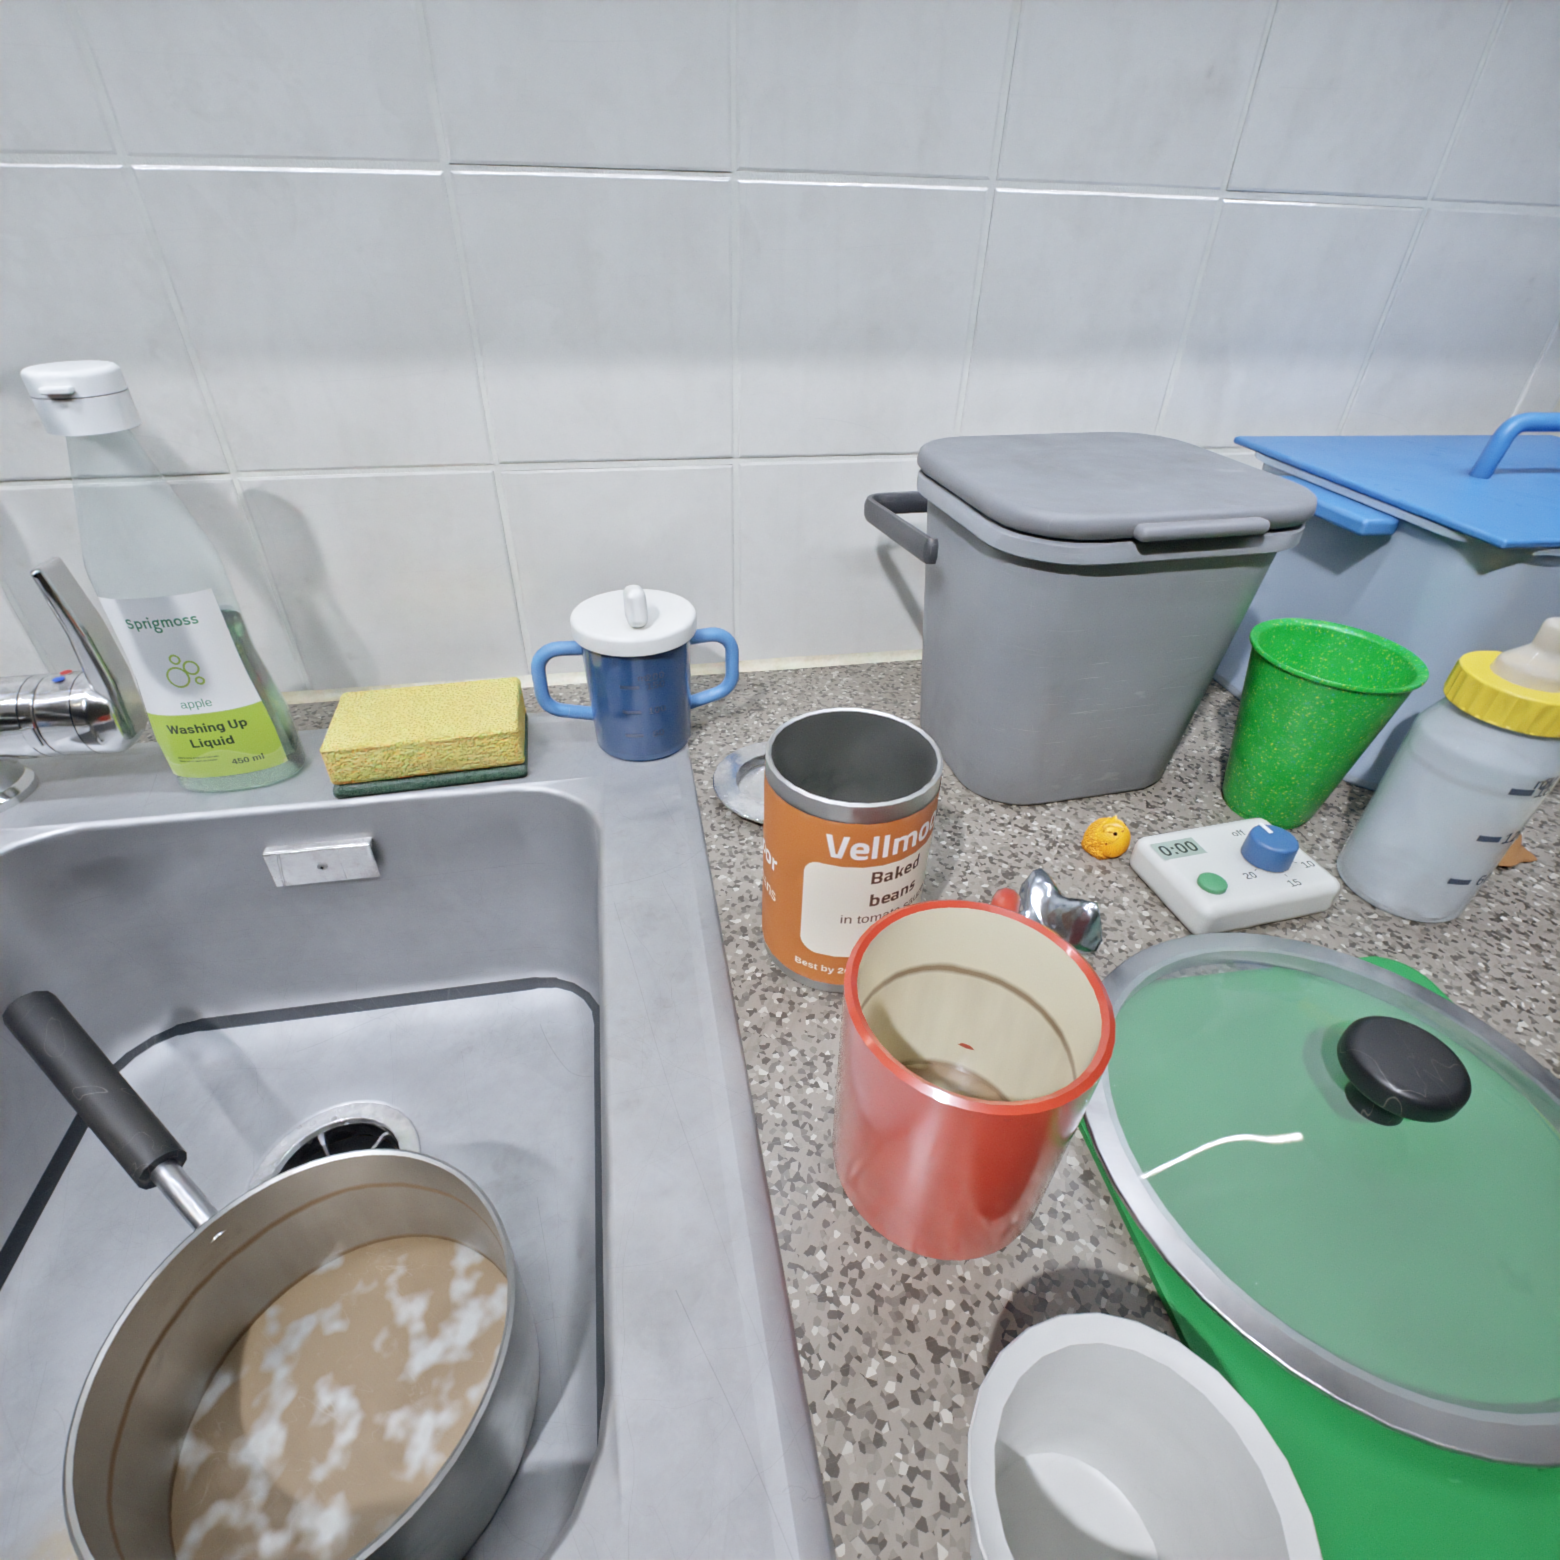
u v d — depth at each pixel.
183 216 0.405
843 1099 0.263
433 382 0.469
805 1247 0.273
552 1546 0.209
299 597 0.524
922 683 0.528
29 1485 0.336
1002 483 0.397
